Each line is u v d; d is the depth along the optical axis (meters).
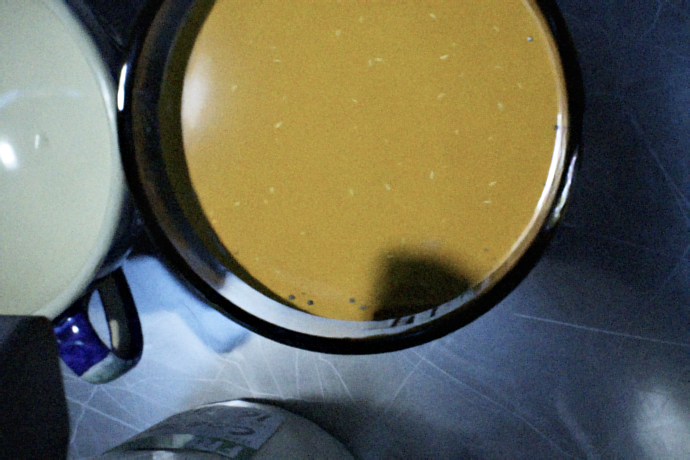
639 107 0.252
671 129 0.251
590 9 0.250
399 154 0.158
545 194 0.154
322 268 0.164
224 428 0.251
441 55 0.154
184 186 0.167
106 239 0.220
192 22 0.161
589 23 0.251
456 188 0.157
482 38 0.152
